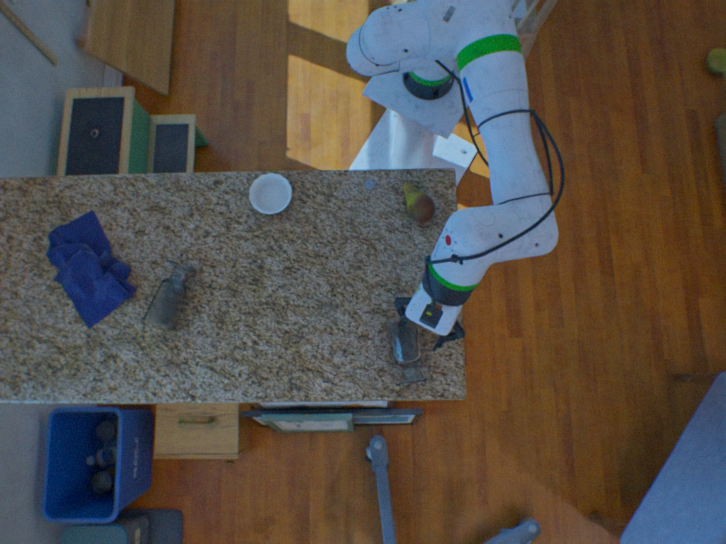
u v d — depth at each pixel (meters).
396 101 1.631
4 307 1.337
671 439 2.117
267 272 1.347
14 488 1.675
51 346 1.317
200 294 1.338
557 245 2.273
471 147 2.347
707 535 1.425
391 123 2.372
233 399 1.289
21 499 1.708
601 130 2.369
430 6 1.010
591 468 2.101
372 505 2.085
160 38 2.373
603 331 2.202
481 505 2.080
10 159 1.691
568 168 2.337
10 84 1.691
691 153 2.345
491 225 0.936
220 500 2.094
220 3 2.512
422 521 2.071
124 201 1.386
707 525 1.447
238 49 2.464
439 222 1.366
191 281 1.344
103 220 1.377
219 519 2.080
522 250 0.978
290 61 2.449
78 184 1.397
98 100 1.917
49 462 1.788
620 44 2.449
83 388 1.297
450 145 2.350
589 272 2.249
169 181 1.395
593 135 2.365
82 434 1.989
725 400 1.731
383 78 1.646
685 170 2.330
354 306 1.328
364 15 2.490
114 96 1.921
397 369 1.298
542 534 2.057
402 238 1.359
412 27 1.020
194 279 1.345
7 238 1.371
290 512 2.083
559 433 2.128
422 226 1.365
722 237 2.272
